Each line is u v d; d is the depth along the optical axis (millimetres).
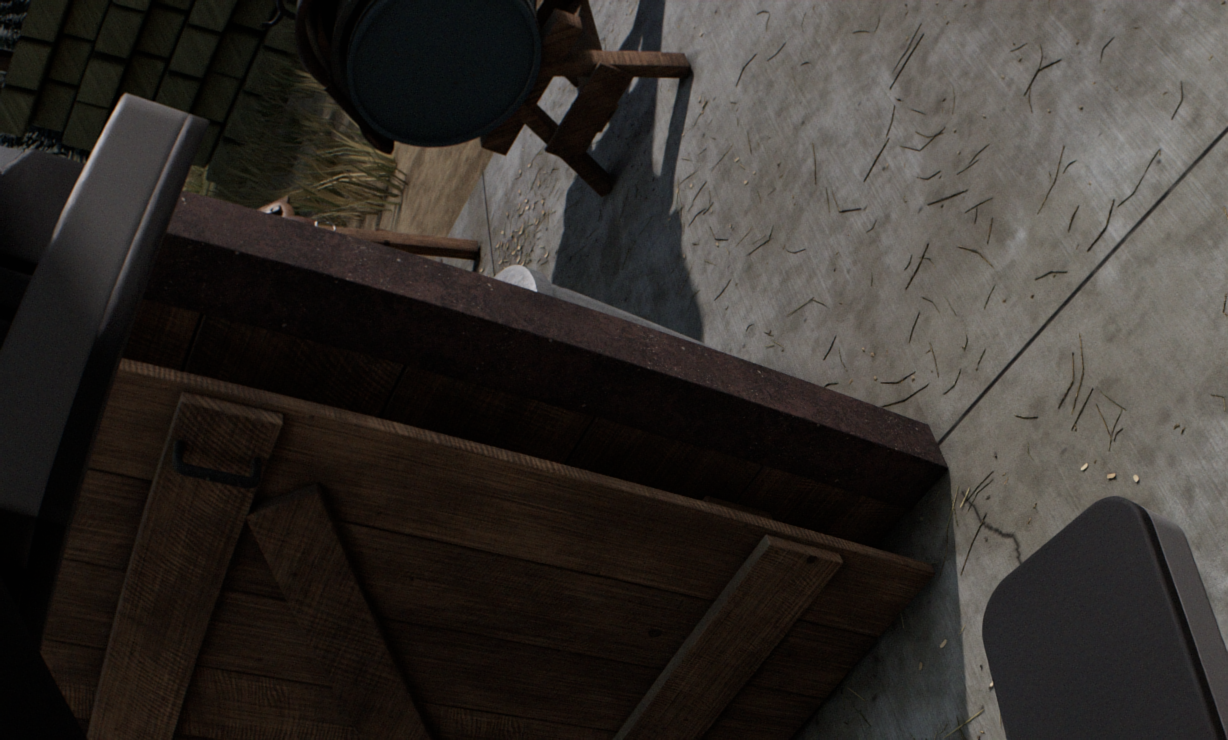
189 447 1294
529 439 1710
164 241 1241
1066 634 123
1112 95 1881
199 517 1374
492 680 1833
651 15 3274
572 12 3336
